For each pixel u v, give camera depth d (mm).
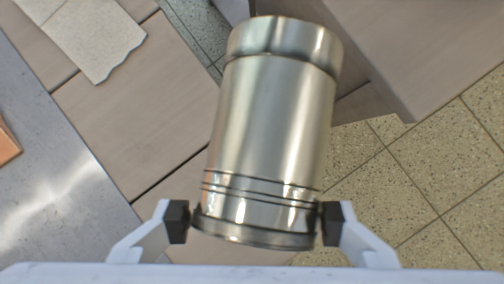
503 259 1026
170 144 309
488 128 1032
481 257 1029
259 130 143
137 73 312
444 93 279
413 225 1040
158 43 311
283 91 146
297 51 148
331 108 164
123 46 310
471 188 1033
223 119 155
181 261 308
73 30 313
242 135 145
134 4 313
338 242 150
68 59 315
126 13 310
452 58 279
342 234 146
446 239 1034
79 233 311
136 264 116
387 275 109
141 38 309
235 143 146
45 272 113
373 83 307
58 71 315
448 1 279
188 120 309
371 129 1049
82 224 311
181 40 310
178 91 310
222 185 143
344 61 397
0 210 315
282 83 146
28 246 313
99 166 311
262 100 146
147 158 310
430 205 1038
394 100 291
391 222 1043
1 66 317
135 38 309
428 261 1036
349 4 283
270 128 143
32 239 313
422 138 1041
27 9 313
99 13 312
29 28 317
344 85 457
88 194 311
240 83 153
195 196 308
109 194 310
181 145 309
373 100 368
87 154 312
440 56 279
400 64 281
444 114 1039
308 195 146
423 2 280
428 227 1037
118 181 311
